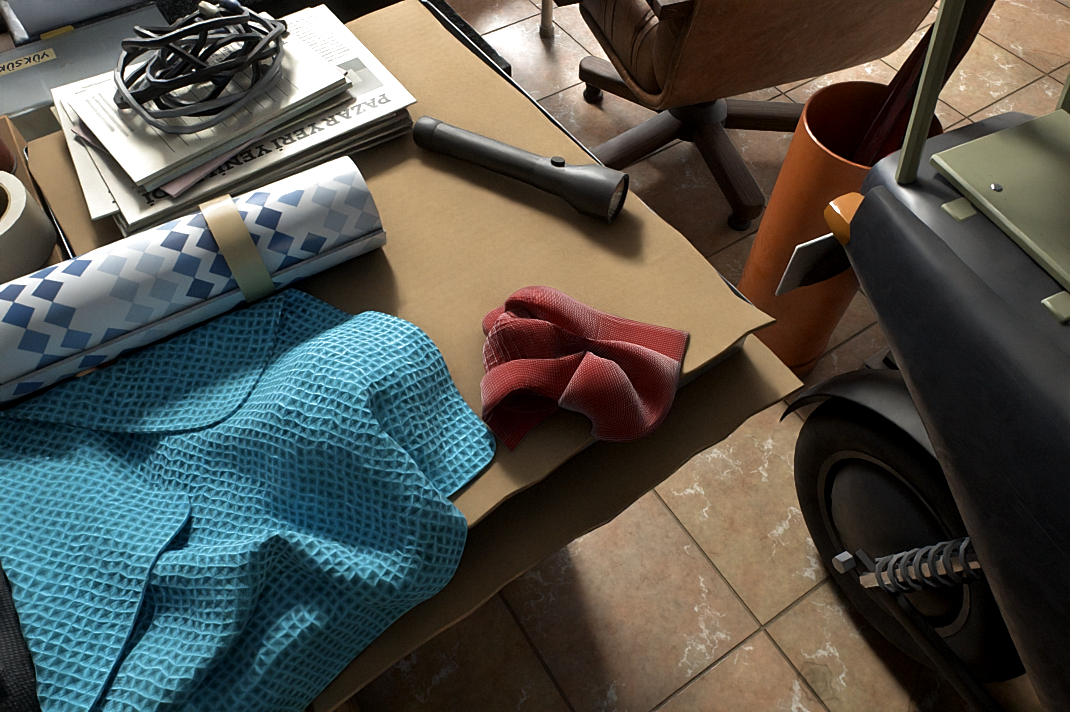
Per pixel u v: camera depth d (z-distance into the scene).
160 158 0.630
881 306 0.710
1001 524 0.648
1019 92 1.983
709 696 1.158
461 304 0.608
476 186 0.685
